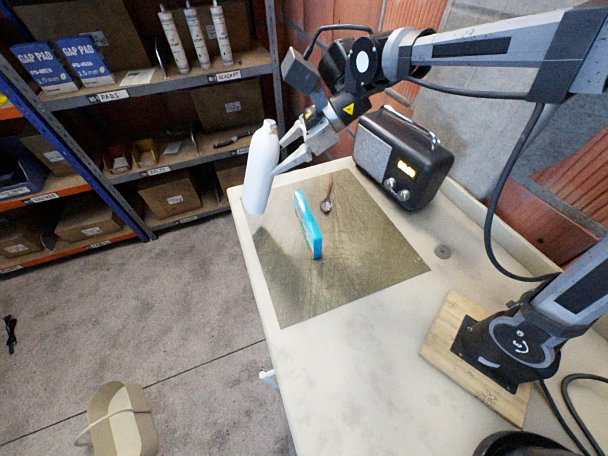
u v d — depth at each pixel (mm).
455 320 431
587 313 232
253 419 1057
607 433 340
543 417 353
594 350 404
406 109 738
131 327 1324
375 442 342
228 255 1597
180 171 1543
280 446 999
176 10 1096
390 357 408
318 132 395
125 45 1110
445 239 555
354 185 679
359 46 319
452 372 382
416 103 692
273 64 1161
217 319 1335
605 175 386
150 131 1579
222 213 1838
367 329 438
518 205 519
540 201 479
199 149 1427
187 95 1545
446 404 366
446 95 577
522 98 190
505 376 368
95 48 967
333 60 386
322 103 396
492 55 213
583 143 398
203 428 1044
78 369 1204
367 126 607
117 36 1080
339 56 372
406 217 601
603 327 410
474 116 530
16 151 1355
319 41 1114
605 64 153
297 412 366
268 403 1090
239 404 1092
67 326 1340
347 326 442
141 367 1200
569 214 442
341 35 941
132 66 1172
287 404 373
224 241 1671
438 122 620
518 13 410
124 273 1539
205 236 1704
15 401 1130
